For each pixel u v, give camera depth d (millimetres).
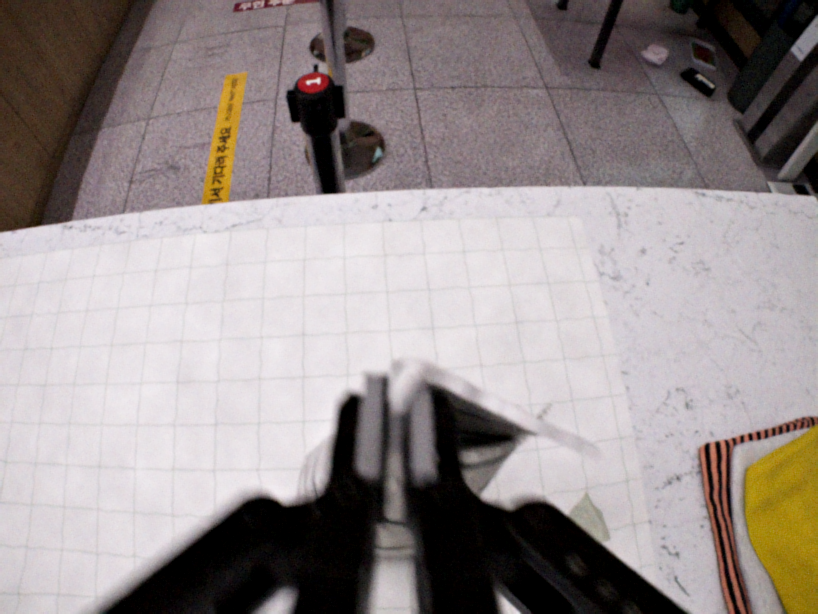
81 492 489
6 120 1392
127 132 1874
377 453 106
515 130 1928
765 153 1898
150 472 509
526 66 2125
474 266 645
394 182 1780
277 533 86
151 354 572
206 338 585
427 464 104
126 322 589
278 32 2186
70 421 525
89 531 470
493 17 2302
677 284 650
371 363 581
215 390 557
